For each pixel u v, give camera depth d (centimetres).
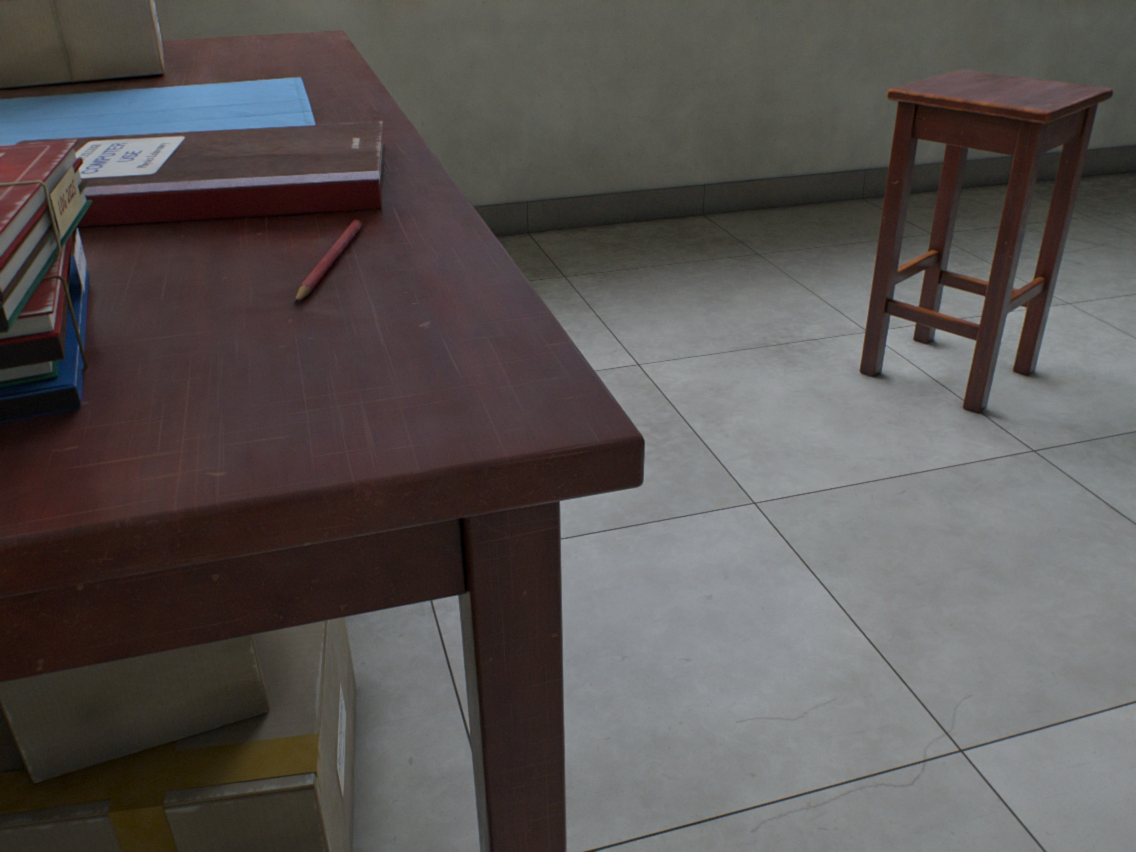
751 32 301.9
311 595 49.3
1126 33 340.3
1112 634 143.6
